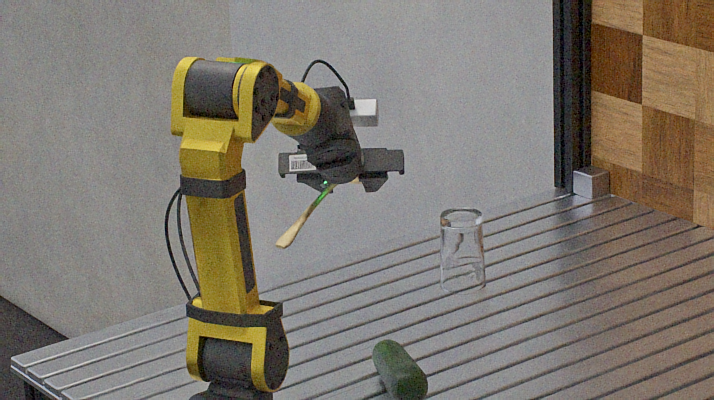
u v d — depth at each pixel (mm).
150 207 4107
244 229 1877
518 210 2687
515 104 2994
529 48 2934
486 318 2323
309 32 3430
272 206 3683
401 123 3261
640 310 2325
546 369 2175
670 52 2564
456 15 3064
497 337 2267
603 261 2484
